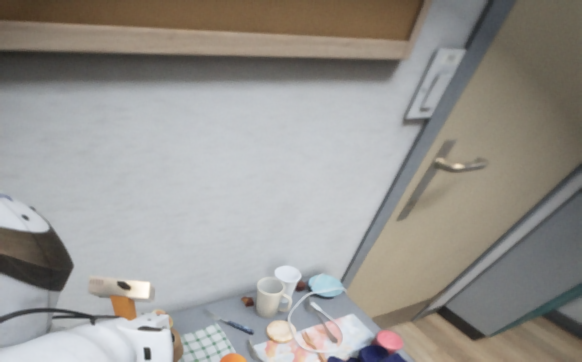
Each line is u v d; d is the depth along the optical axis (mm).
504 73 453
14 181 314
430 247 898
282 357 545
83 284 472
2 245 139
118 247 439
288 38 293
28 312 170
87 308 522
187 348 556
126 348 256
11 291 158
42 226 165
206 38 268
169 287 564
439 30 359
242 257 576
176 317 621
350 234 660
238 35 276
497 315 1375
